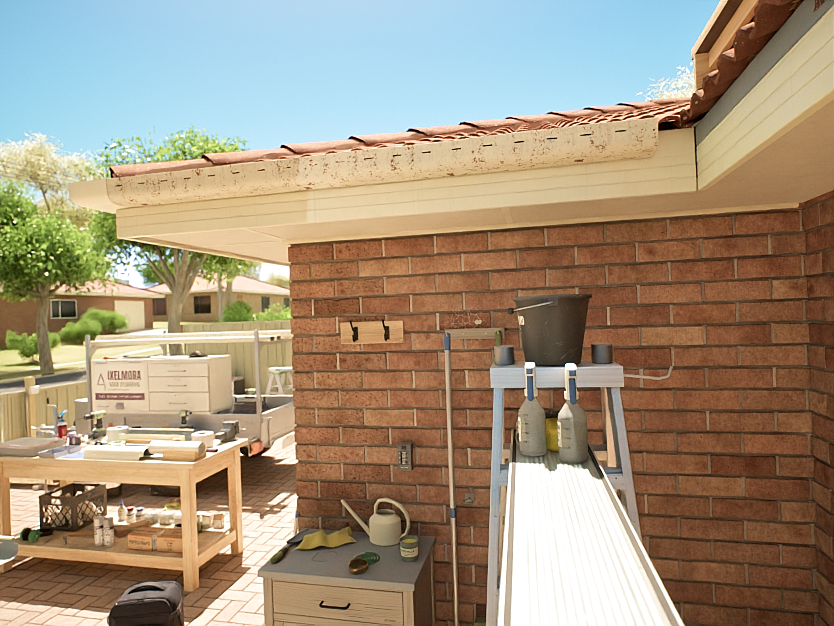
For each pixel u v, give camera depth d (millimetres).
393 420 2394
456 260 2320
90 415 4389
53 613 3369
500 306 2278
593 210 2016
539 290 2239
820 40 918
